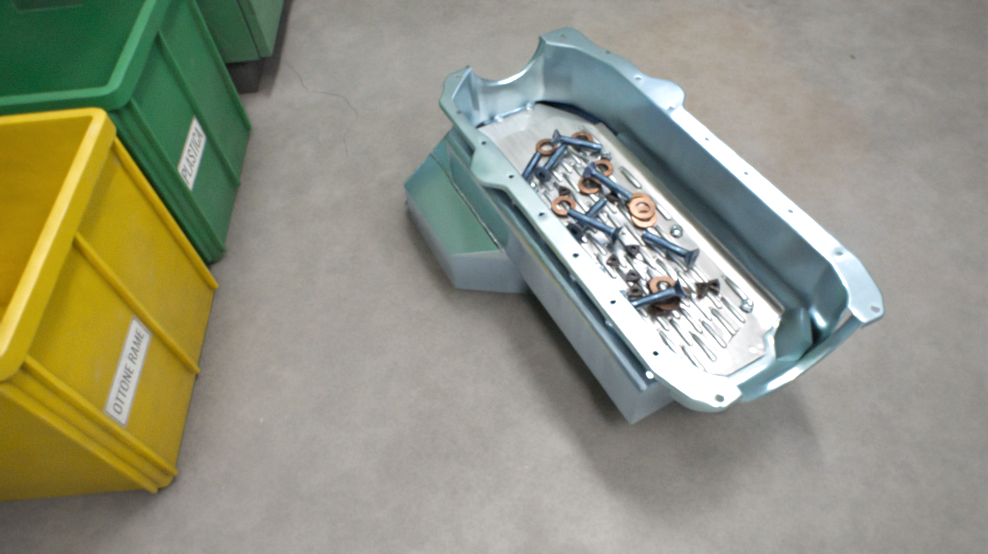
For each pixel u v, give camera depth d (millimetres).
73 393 557
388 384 780
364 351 810
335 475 718
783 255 668
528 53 1149
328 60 1178
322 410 766
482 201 768
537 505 684
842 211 889
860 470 682
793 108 1018
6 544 698
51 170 698
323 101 1109
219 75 963
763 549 643
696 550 647
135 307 674
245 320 850
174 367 752
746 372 654
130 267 680
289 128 1073
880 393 731
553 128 869
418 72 1138
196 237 859
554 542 661
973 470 674
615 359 599
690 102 1043
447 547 665
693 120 740
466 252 793
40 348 536
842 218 882
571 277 649
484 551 660
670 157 778
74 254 590
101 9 888
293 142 1051
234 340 833
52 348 550
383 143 1035
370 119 1072
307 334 830
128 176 692
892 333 774
